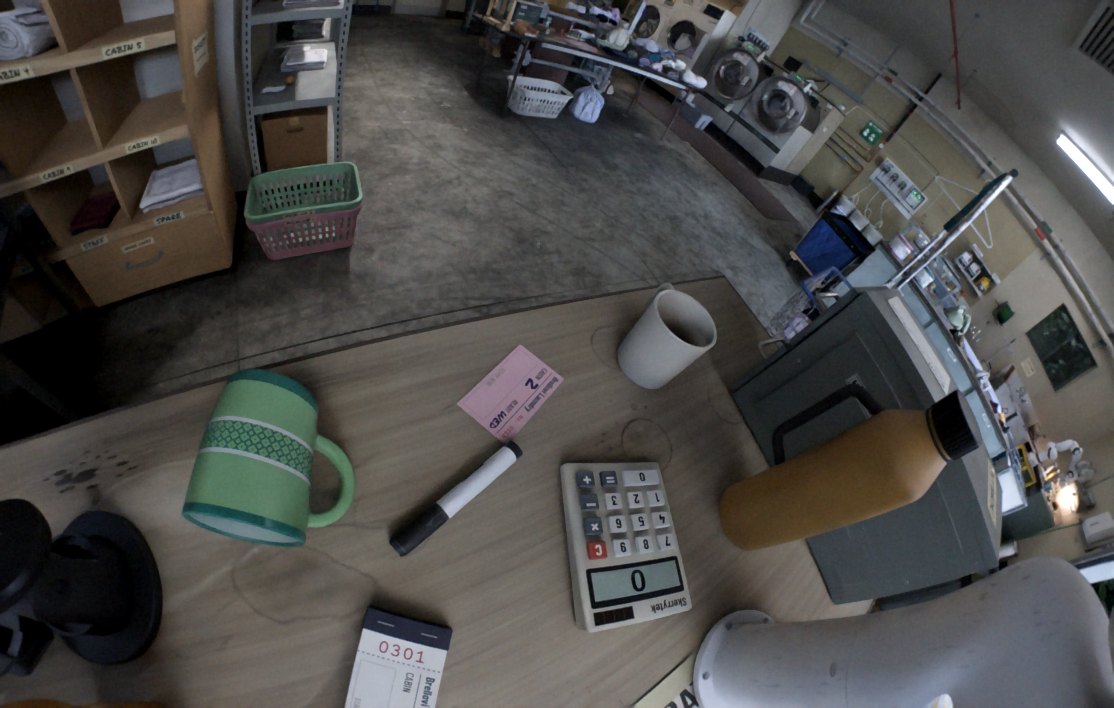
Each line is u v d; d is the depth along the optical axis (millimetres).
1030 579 77
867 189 4469
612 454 371
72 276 759
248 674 156
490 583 267
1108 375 1630
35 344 628
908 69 3064
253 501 169
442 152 2182
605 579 277
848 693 140
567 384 398
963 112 2655
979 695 67
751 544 335
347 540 246
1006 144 2285
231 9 624
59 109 399
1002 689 58
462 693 210
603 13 3957
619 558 292
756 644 244
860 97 3889
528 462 336
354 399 309
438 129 2344
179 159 936
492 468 305
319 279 1385
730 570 339
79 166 449
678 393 447
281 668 171
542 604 270
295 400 227
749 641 255
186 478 211
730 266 2626
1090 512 1350
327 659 190
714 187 3522
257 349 1136
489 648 238
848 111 4220
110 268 752
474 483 292
